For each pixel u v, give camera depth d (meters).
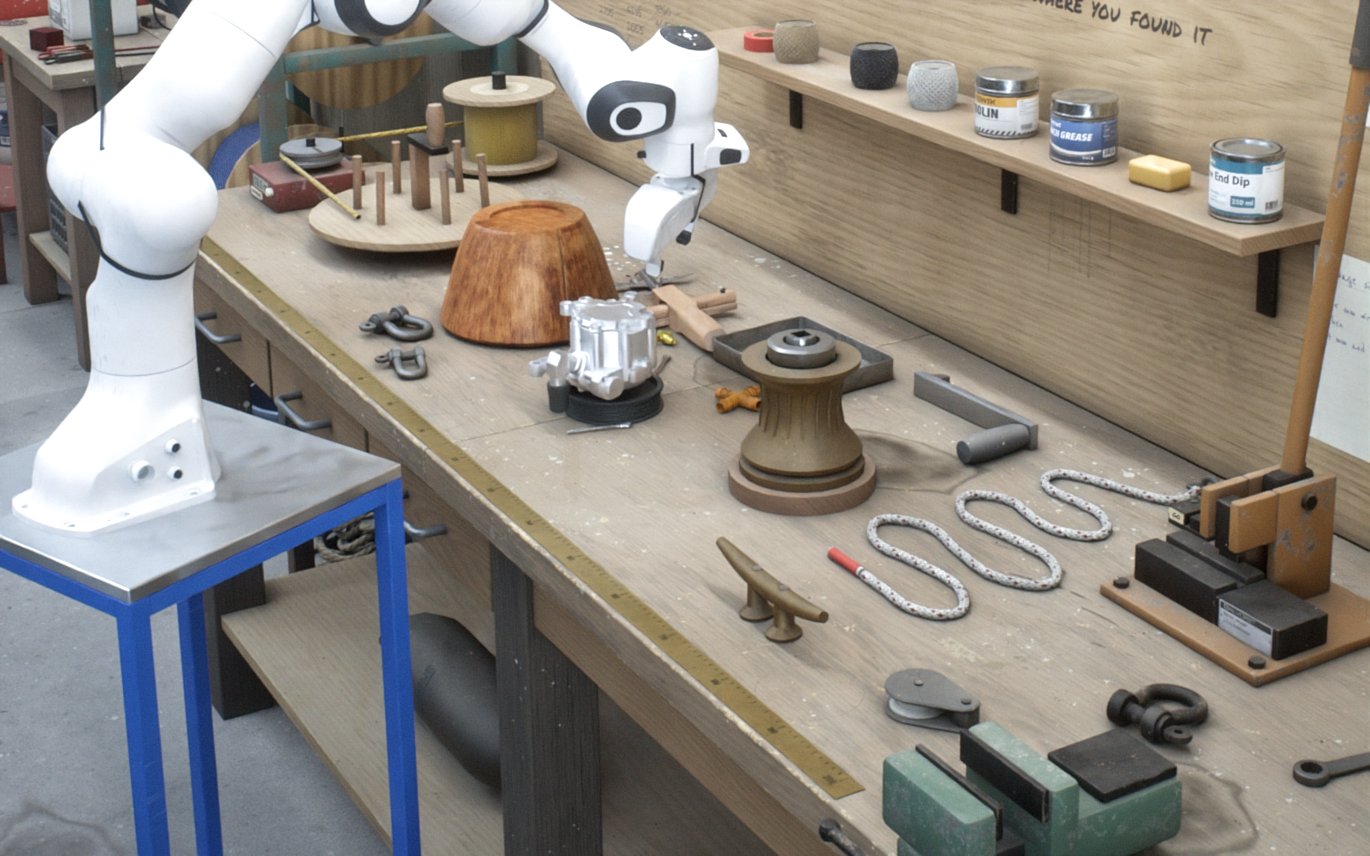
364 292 3.058
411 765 2.457
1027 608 2.104
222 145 4.413
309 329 2.907
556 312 2.828
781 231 3.181
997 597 2.127
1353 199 2.174
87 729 3.628
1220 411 2.389
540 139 3.940
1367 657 1.998
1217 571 2.065
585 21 2.689
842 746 1.861
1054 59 2.568
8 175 6.221
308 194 3.460
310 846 3.286
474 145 3.619
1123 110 2.470
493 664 3.172
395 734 2.440
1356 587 2.135
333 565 3.789
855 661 2.006
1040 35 2.586
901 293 2.921
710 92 2.636
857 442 2.374
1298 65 2.218
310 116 4.985
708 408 2.619
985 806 1.559
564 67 2.666
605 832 2.973
